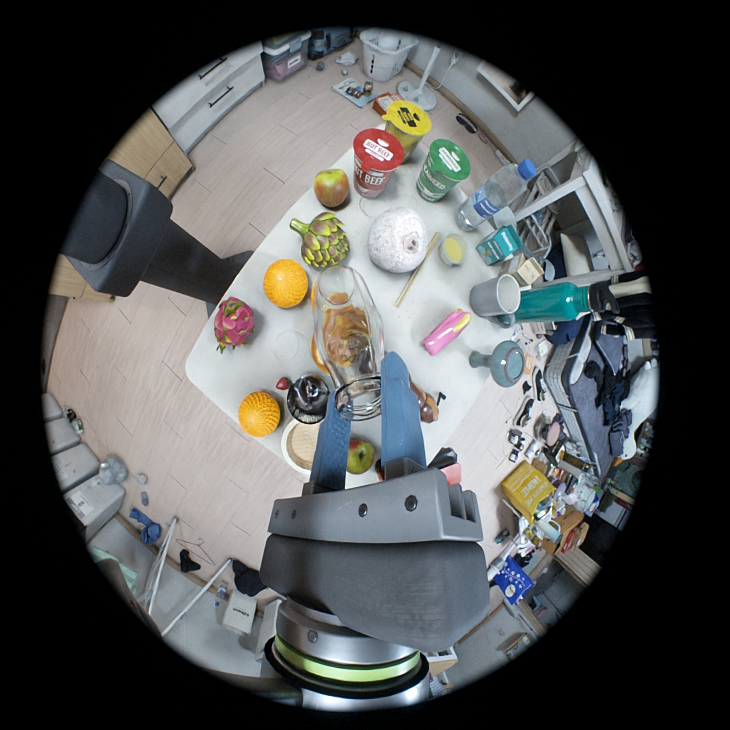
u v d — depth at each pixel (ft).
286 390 1.382
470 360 1.513
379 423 1.493
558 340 3.951
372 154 0.942
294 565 0.240
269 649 0.173
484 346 1.538
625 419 4.018
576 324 3.550
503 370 1.121
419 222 1.019
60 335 2.748
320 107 3.071
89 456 3.056
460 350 1.512
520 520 3.962
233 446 3.702
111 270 0.764
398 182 1.303
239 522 3.902
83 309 2.839
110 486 3.126
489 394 4.294
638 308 1.606
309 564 0.223
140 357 3.238
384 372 0.412
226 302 1.025
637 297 1.519
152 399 3.367
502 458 4.604
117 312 3.036
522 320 1.284
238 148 3.001
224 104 2.504
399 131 0.959
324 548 0.226
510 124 2.887
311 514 0.282
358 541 0.201
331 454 0.427
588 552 4.886
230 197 3.143
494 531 4.990
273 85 2.826
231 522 3.879
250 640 3.379
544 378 4.472
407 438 0.294
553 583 6.823
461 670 4.852
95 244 0.612
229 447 3.694
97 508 2.517
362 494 0.237
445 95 3.258
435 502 0.168
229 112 2.809
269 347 1.336
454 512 0.203
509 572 4.798
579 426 4.297
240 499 3.843
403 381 0.407
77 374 2.963
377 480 1.549
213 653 2.545
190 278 1.585
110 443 3.282
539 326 4.007
